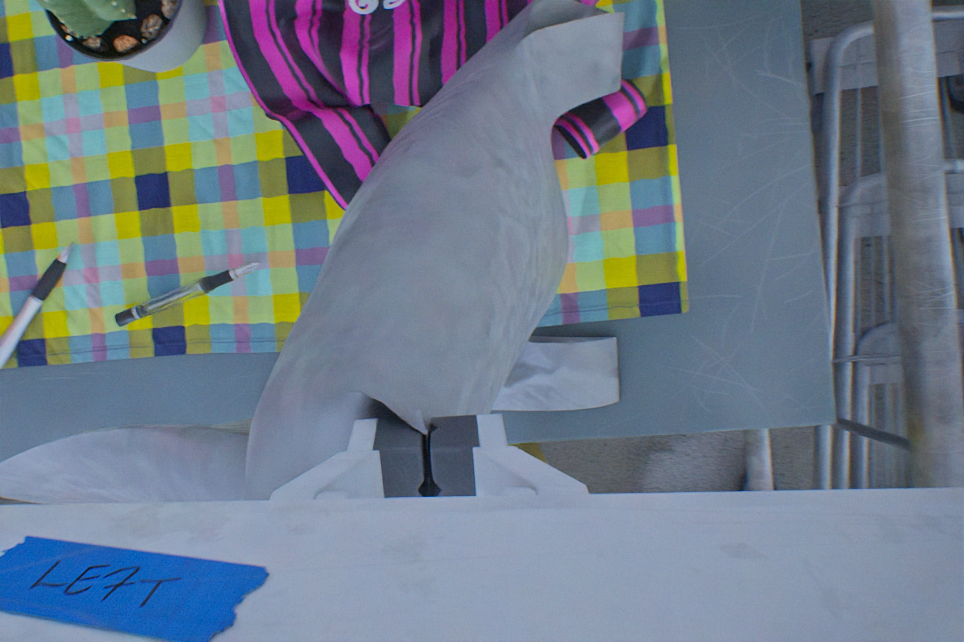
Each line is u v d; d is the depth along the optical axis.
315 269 0.574
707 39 0.519
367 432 0.149
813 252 0.515
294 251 0.576
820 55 1.178
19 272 0.618
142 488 0.258
